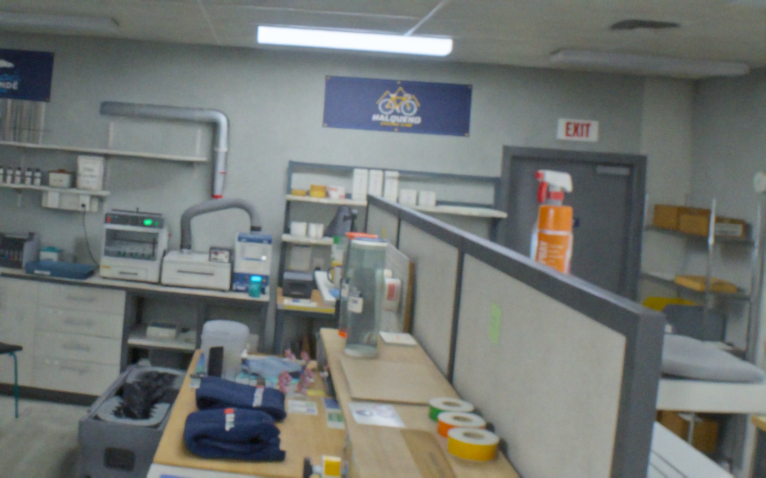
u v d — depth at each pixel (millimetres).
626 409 1002
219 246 6016
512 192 6251
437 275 2302
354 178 6095
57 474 4594
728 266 5318
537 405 1367
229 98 6480
